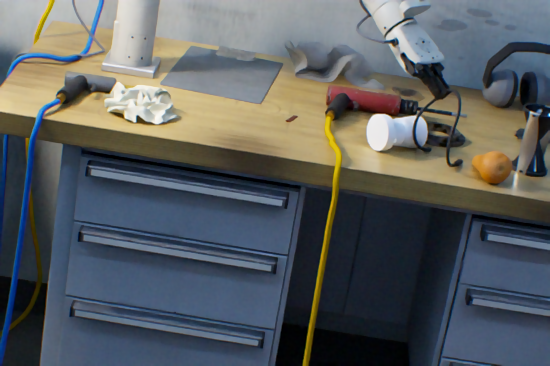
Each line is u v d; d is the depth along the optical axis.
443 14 3.540
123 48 3.245
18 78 3.117
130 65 3.255
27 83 3.095
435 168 2.987
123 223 3.029
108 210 3.020
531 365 3.094
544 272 3.011
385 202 3.631
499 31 3.547
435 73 3.043
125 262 3.063
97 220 3.031
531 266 3.008
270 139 2.998
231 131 3.008
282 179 2.934
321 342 3.896
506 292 3.035
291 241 3.045
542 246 2.953
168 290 3.081
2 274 3.880
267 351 3.120
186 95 3.178
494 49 3.565
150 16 3.224
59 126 2.920
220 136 2.970
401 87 3.474
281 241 3.022
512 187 2.953
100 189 3.004
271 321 3.093
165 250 3.009
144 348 3.137
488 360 3.096
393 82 3.502
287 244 3.024
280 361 3.886
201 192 2.955
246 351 3.124
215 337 3.077
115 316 3.074
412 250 3.675
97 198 3.012
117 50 3.256
